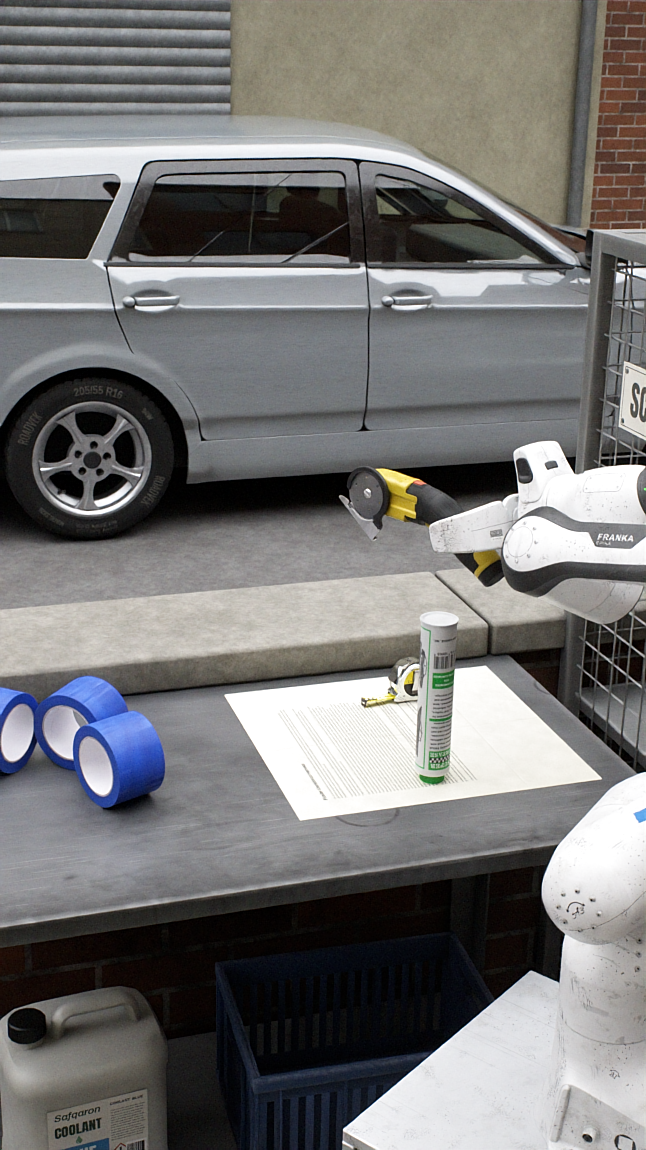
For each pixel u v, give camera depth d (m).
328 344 5.690
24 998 2.480
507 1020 1.835
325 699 2.336
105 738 1.955
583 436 2.413
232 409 5.662
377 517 2.011
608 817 1.496
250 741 2.194
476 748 2.187
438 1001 2.678
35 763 2.116
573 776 2.111
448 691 2.032
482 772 2.117
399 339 5.772
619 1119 1.575
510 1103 1.694
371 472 1.999
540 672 2.575
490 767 2.132
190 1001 2.581
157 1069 2.144
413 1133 1.644
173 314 5.477
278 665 2.391
